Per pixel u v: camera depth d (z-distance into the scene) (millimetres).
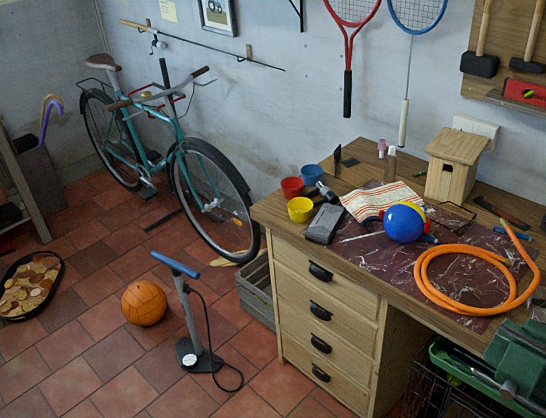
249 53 2098
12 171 2508
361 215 1404
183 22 2369
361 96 1776
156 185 3260
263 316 2185
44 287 2465
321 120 1995
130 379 2033
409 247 1324
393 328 1433
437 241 1319
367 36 1628
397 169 1647
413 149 1721
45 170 2890
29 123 2992
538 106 1262
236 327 2229
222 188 2907
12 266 2597
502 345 927
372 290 1325
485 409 1738
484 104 1437
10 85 2816
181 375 2035
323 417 1836
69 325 2300
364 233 1386
